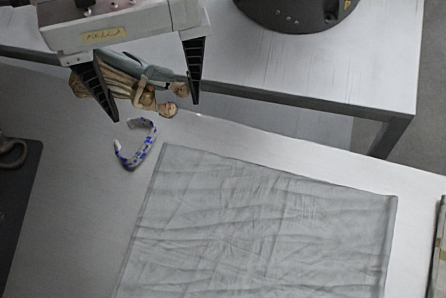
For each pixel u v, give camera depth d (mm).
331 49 971
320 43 976
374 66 958
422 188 873
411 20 993
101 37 372
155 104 561
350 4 979
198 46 508
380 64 960
